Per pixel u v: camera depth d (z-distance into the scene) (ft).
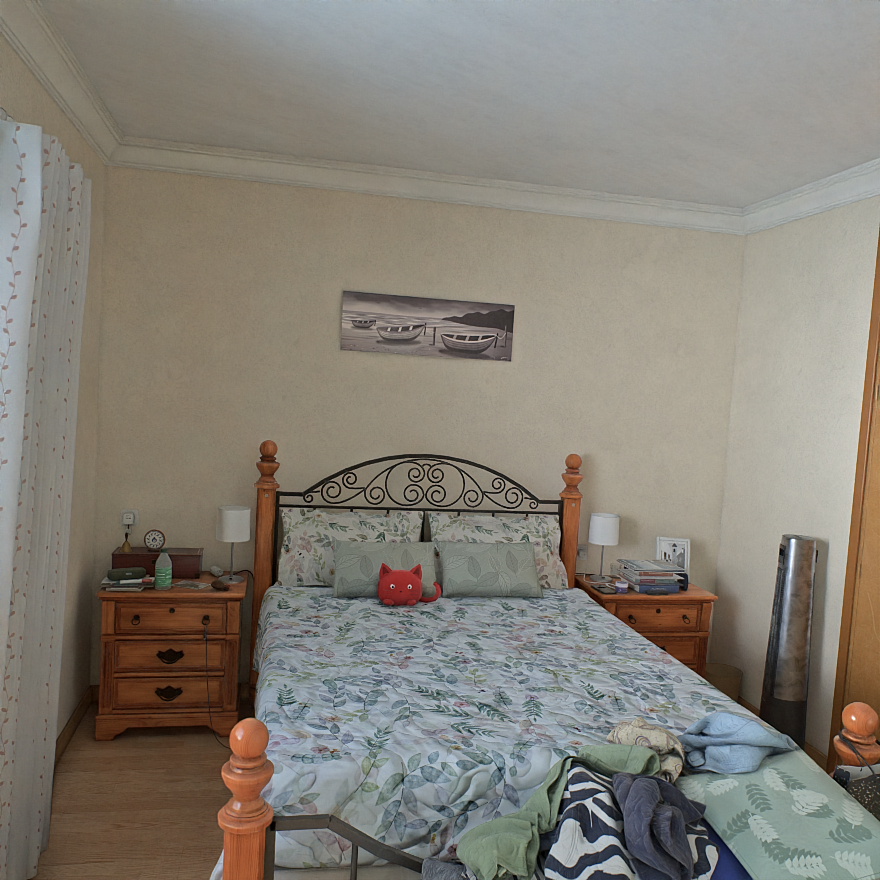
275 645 9.351
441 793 6.639
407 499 13.242
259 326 12.927
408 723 7.463
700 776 6.487
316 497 13.340
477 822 6.704
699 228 14.317
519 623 10.923
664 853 5.479
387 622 10.602
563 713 7.917
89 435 12.033
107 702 11.532
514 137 10.982
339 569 11.868
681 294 14.381
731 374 14.713
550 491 14.178
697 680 9.043
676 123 10.048
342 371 13.258
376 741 7.046
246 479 13.083
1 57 7.665
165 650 11.626
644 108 9.599
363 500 13.506
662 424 14.513
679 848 5.465
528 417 13.982
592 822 5.709
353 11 7.548
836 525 11.875
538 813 5.825
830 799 6.109
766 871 5.557
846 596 11.540
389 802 6.548
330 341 13.178
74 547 11.422
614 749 6.605
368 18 7.673
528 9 7.301
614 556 14.532
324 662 8.949
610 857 5.449
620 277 14.118
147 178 12.403
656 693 8.612
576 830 5.635
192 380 12.784
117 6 7.739
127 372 12.574
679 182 12.728
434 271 13.435
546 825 5.767
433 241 13.391
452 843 6.652
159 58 8.961
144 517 12.805
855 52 7.773
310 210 12.942
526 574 12.321
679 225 14.208
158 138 12.038
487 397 13.802
